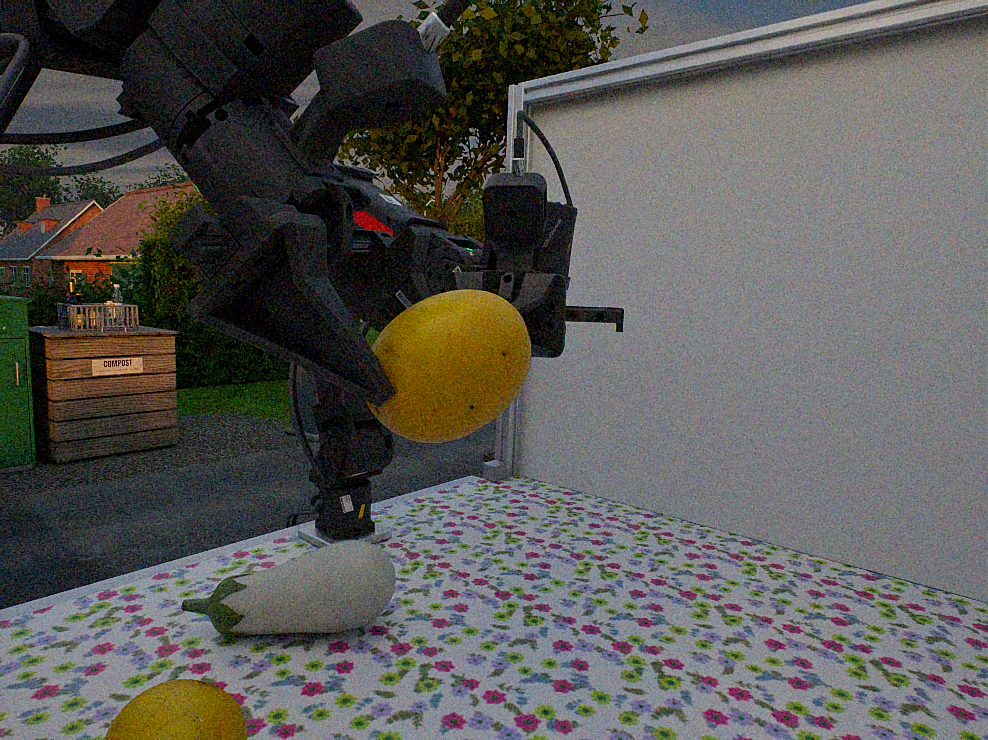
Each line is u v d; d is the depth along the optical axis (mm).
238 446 4609
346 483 753
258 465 4150
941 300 674
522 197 480
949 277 668
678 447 880
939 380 680
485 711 467
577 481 994
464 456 4561
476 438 5128
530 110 988
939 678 529
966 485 672
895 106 688
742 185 798
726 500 841
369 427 746
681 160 847
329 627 540
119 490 3565
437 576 683
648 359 900
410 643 553
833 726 465
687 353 861
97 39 300
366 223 672
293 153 295
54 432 3964
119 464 4052
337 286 743
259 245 240
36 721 440
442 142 16806
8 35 298
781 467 793
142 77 296
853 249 724
